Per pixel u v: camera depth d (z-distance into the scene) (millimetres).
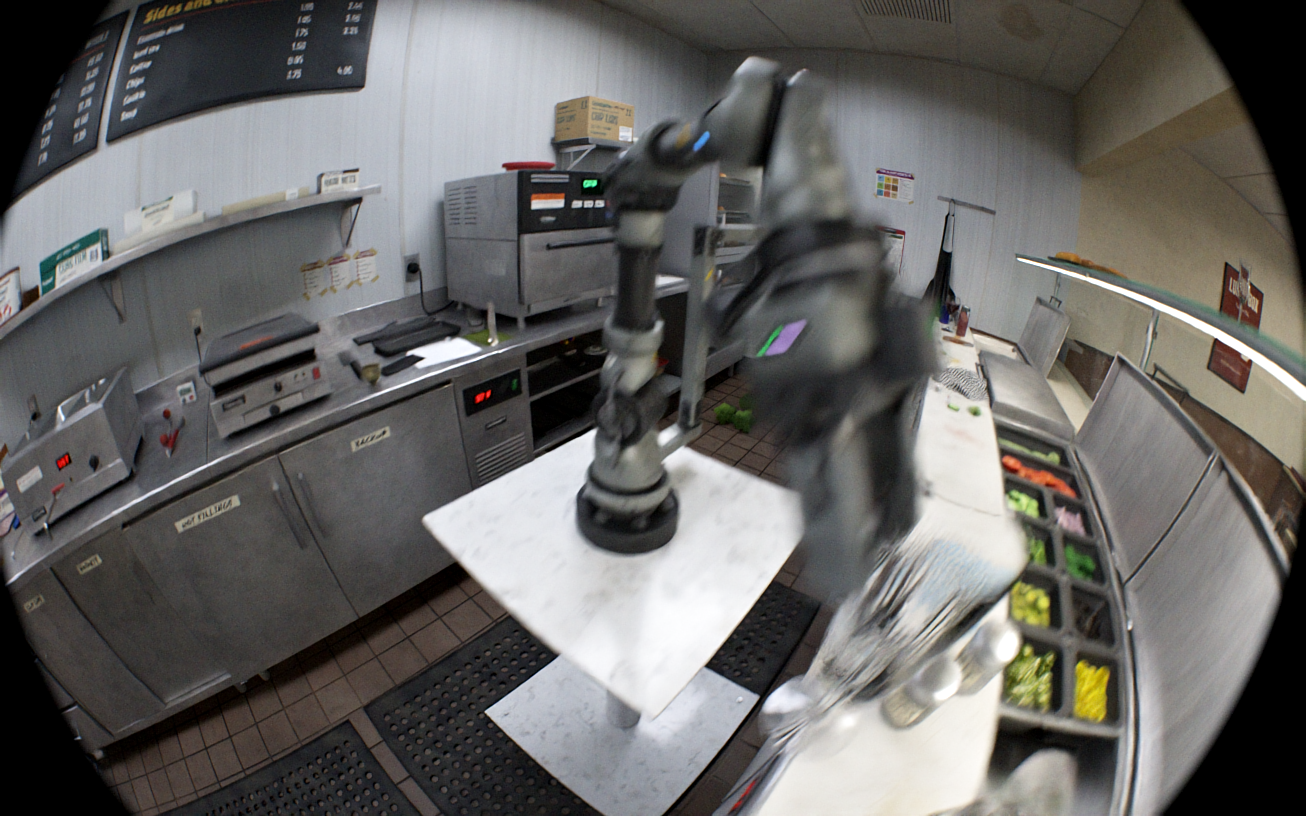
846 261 159
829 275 160
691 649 491
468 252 1666
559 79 1939
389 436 1143
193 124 651
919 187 2320
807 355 155
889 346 157
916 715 304
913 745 300
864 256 159
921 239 2450
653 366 585
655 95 2556
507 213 1439
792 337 158
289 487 892
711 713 1097
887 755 298
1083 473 776
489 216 1508
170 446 663
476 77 1575
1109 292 1597
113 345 630
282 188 1106
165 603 542
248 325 1168
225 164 854
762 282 214
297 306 1334
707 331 269
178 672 525
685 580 602
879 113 2271
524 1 1528
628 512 649
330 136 1179
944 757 271
